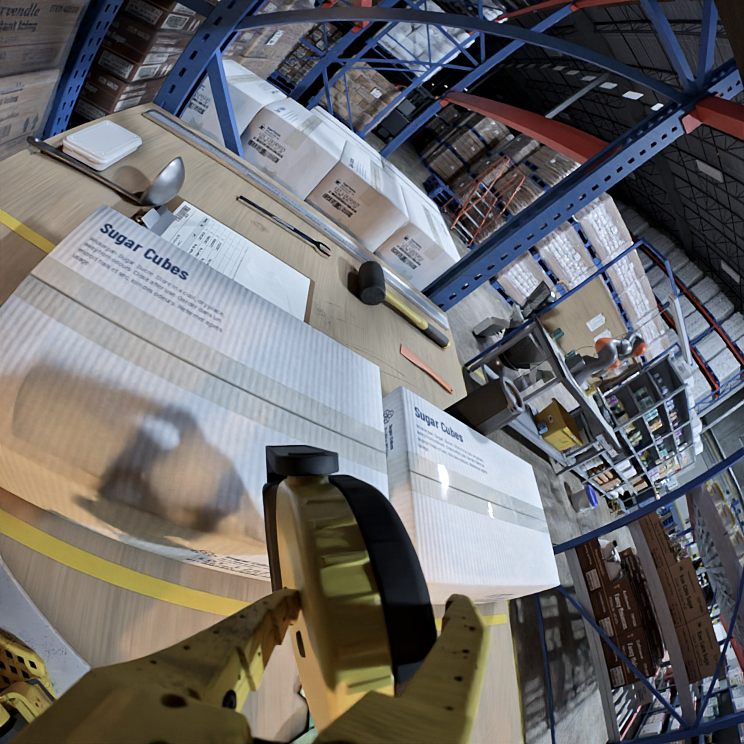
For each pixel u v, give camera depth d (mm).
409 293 968
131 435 184
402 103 8741
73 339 178
